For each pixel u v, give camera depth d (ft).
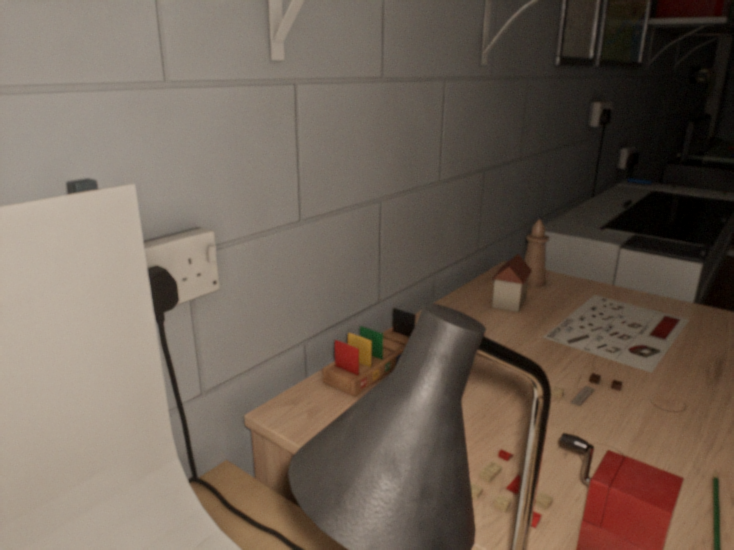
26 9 1.749
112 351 2.028
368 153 3.339
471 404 2.899
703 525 2.113
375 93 3.261
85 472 2.048
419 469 1.062
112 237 1.928
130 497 2.193
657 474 1.891
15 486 1.846
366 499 1.046
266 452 2.839
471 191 4.536
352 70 3.056
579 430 2.688
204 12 2.257
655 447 2.563
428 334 1.093
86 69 1.942
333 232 3.247
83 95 1.955
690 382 3.101
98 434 2.057
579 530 2.097
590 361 3.328
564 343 3.543
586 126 6.544
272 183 2.777
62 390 1.906
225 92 2.430
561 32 5.213
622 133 7.939
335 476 1.086
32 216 1.701
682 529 2.096
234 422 2.949
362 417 1.132
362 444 1.094
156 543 2.179
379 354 3.157
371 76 3.196
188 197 2.404
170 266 2.274
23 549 1.897
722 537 2.056
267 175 2.738
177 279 2.316
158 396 2.238
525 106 5.010
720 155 10.756
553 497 2.263
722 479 2.355
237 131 2.531
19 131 1.817
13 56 1.752
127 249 1.984
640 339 3.597
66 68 1.888
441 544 1.060
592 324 3.809
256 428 2.760
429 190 4.003
